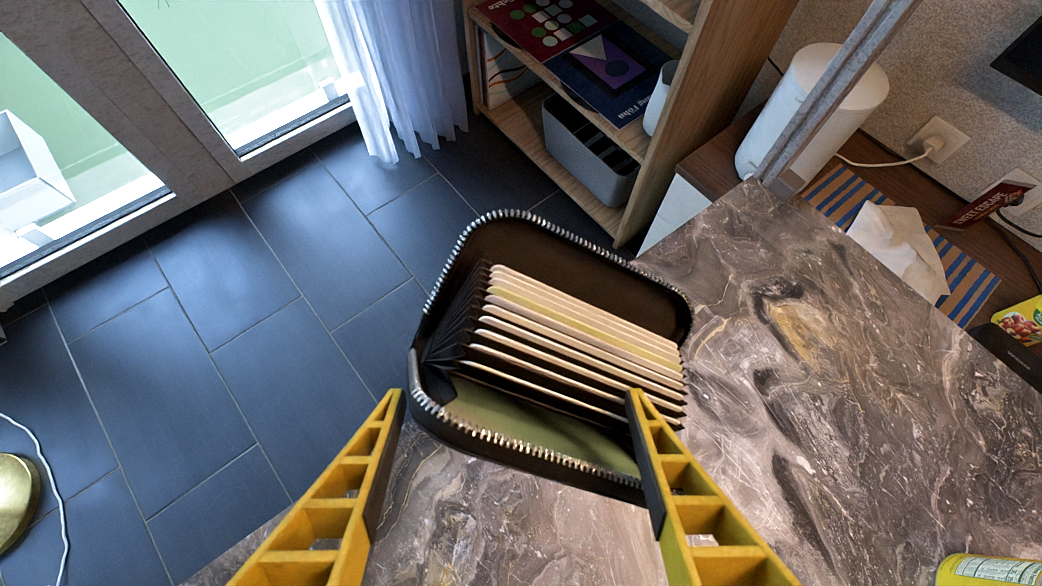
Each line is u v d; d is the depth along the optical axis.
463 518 0.473
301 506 0.120
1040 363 0.830
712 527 0.129
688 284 0.595
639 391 0.161
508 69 1.667
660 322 0.212
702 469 0.133
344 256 1.546
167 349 1.394
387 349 1.412
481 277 0.166
